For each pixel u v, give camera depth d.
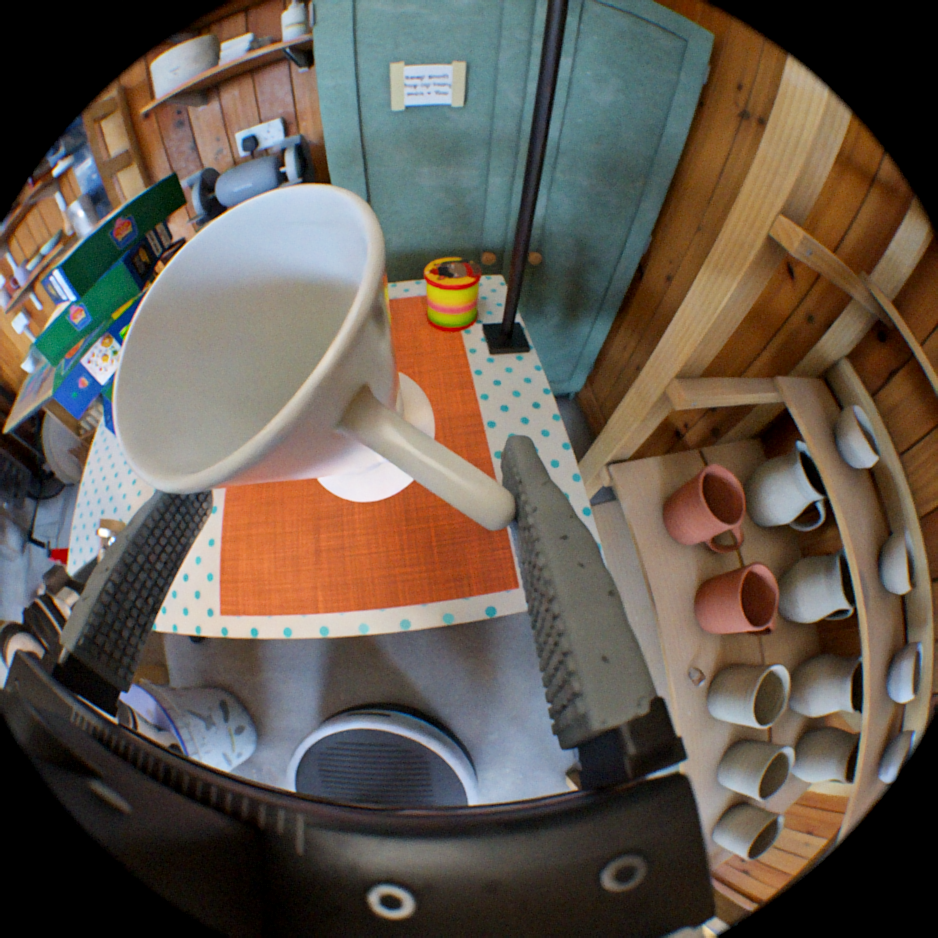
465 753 0.744
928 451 0.147
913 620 0.133
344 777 0.584
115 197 0.328
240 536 0.332
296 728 0.821
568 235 0.699
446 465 0.070
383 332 0.075
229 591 0.303
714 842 0.190
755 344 0.516
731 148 0.329
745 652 0.349
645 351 0.924
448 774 0.613
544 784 0.778
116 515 0.323
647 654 0.537
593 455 0.519
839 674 0.216
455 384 0.435
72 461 0.863
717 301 0.217
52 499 1.028
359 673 0.935
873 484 0.276
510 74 0.311
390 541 0.343
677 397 0.305
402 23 0.184
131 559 0.055
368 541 0.341
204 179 0.468
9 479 0.565
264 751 0.758
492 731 0.871
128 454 0.056
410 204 0.575
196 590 0.299
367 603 0.313
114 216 0.098
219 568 0.314
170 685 0.796
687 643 0.363
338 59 0.230
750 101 0.189
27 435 0.897
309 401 0.056
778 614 0.371
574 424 1.384
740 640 0.359
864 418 0.237
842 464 0.263
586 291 0.879
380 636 0.996
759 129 0.227
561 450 0.401
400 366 0.446
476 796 0.586
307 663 0.932
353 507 0.357
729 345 0.594
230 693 0.836
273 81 0.359
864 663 0.152
